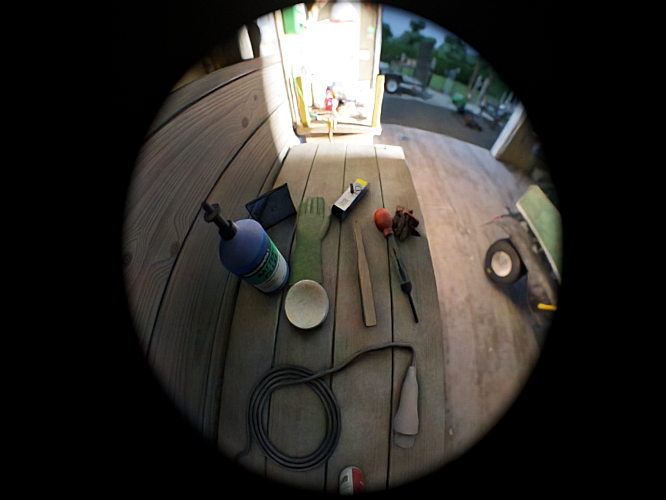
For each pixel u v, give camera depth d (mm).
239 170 405
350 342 354
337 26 1269
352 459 220
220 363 318
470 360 943
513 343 937
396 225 503
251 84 356
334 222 514
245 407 267
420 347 339
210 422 228
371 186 594
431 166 2075
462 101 4078
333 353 344
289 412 272
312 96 1000
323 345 350
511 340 954
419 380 302
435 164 2111
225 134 314
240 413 258
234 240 244
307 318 302
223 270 370
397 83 3756
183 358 209
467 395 815
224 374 299
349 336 361
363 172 634
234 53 320
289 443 235
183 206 230
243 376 303
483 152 2556
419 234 461
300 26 395
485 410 724
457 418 742
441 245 1449
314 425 260
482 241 1469
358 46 1494
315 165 661
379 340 354
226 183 357
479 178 2041
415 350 328
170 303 200
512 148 2192
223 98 269
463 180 1971
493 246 1161
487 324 1060
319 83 882
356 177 618
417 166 2051
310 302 317
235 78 282
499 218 1109
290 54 514
